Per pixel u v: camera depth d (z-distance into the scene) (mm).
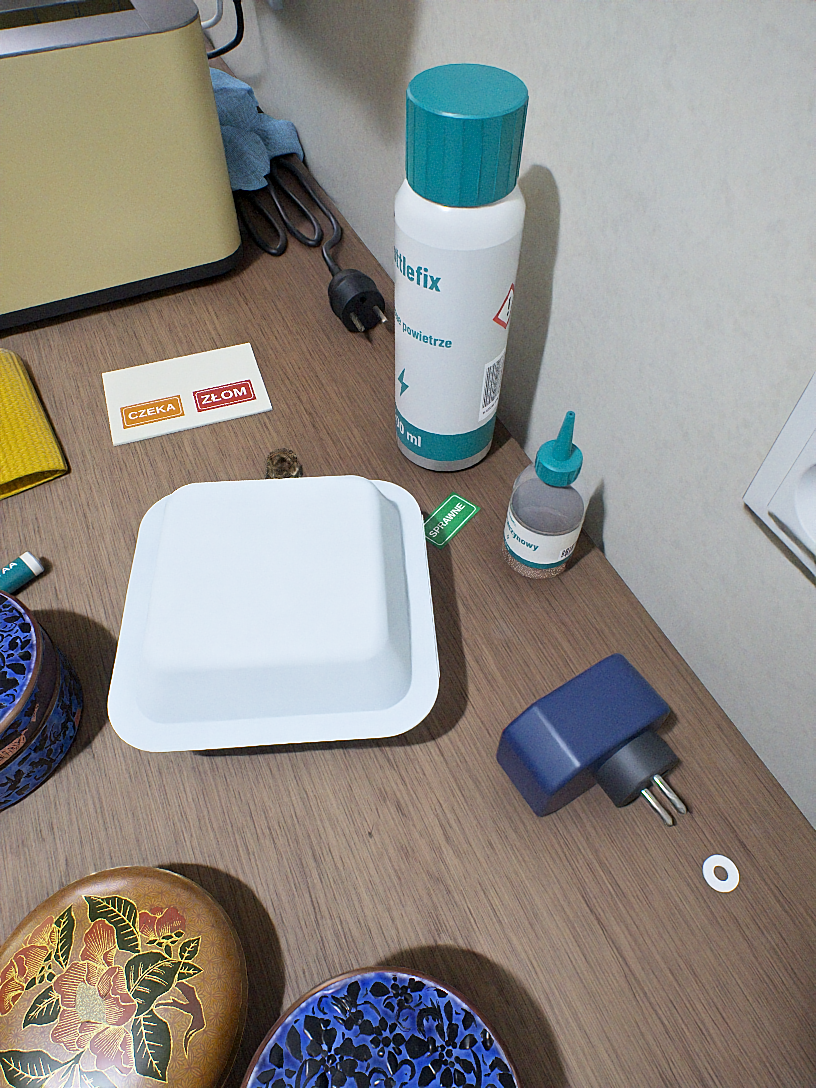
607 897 339
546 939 329
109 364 555
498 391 459
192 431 514
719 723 390
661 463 399
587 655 413
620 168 350
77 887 301
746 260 301
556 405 479
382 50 532
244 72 876
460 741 383
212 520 366
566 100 368
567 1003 315
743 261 303
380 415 524
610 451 440
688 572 410
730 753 380
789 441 300
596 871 346
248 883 342
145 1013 270
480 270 370
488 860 348
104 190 521
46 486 483
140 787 368
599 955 325
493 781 371
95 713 391
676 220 329
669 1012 313
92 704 394
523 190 430
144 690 333
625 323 386
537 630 422
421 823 358
